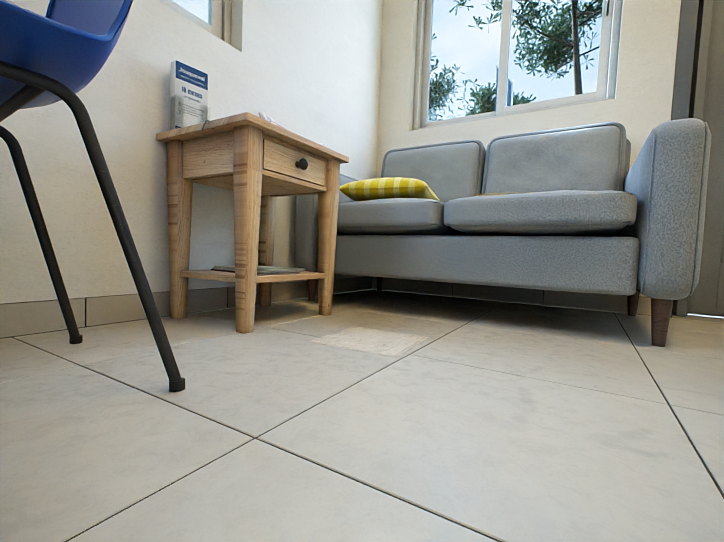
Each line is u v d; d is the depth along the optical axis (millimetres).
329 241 1255
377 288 2178
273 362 729
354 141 2029
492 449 430
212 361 722
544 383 665
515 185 1576
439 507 328
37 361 686
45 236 736
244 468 375
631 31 1592
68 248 933
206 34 1227
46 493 329
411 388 615
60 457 384
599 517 324
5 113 565
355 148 2041
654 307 999
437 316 1351
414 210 1276
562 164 1492
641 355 895
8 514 303
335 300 1690
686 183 910
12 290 847
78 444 410
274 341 896
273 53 1484
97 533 286
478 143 1720
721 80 1554
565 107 1726
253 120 908
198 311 1260
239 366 697
